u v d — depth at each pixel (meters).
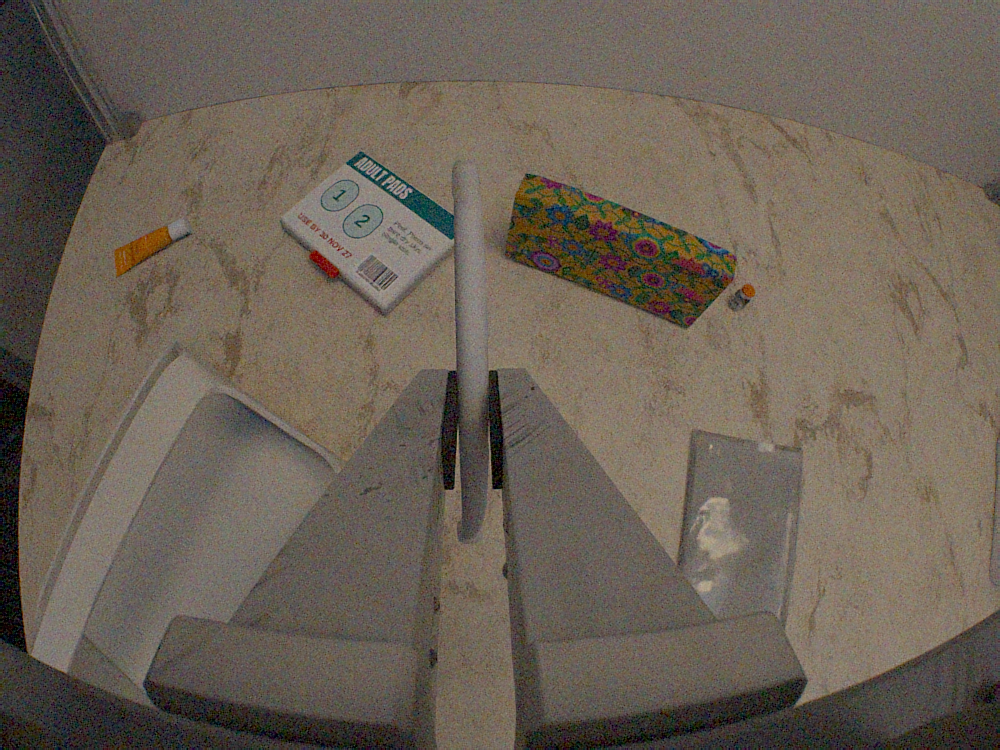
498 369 0.128
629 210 0.410
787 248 0.540
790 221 0.554
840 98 0.558
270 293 0.473
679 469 0.450
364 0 0.447
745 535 0.434
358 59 0.529
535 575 0.059
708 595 0.415
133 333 0.449
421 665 0.054
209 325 0.458
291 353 0.456
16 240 0.800
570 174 0.542
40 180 0.855
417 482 0.079
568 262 0.467
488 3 0.468
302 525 0.067
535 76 0.578
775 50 0.502
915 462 0.469
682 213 0.539
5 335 0.789
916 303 0.540
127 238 0.483
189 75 0.493
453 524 0.421
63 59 0.364
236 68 0.504
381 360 0.461
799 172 0.585
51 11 0.288
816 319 0.513
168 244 0.476
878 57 0.466
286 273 0.481
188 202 0.502
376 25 0.484
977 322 0.549
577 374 0.470
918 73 0.467
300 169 0.522
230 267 0.479
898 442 0.475
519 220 0.438
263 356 0.453
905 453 0.472
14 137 0.704
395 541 0.065
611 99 0.590
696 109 0.601
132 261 0.465
